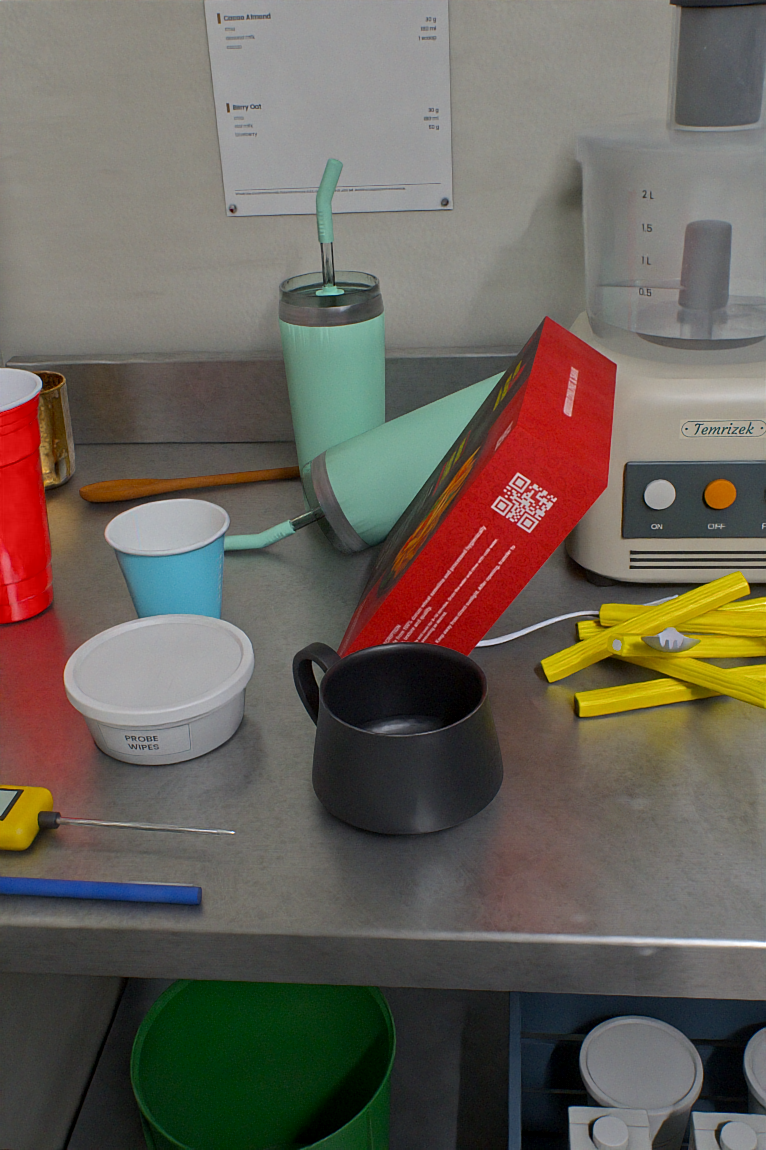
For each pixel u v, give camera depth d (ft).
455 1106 4.384
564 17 3.439
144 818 2.310
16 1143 4.202
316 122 3.630
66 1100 4.672
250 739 2.523
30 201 3.828
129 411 4.016
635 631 2.616
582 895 2.068
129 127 3.693
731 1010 4.119
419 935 2.011
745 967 1.974
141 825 2.237
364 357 3.209
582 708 2.511
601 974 2.011
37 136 3.731
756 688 2.367
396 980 2.061
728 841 2.171
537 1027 4.243
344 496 3.076
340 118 3.618
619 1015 4.179
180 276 3.896
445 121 3.594
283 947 2.050
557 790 2.323
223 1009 3.957
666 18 3.415
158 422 4.025
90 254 3.890
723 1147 3.437
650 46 3.453
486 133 3.604
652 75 3.488
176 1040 3.837
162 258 3.874
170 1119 3.830
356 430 3.295
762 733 2.453
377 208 3.731
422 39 3.495
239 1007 3.984
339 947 2.038
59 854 2.229
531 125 3.582
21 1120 4.245
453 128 3.606
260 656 2.816
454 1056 4.580
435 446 3.013
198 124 3.670
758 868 2.105
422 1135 4.285
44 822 2.259
